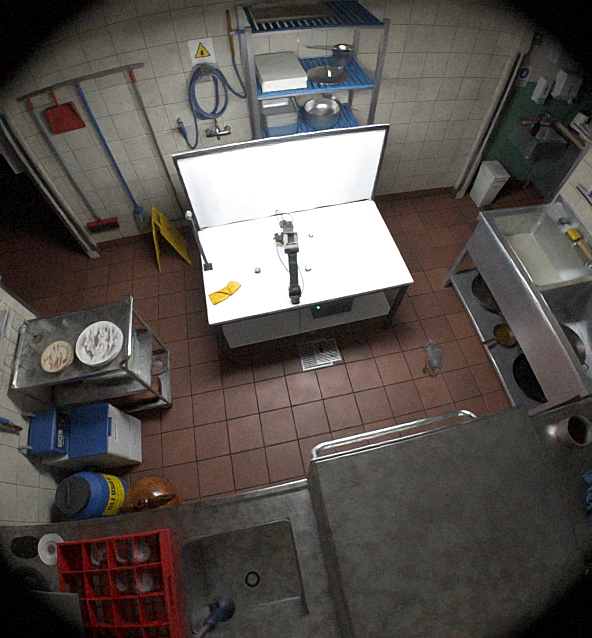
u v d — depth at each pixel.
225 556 1.561
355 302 2.722
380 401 2.560
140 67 2.005
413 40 2.205
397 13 2.021
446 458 0.947
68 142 2.307
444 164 3.320
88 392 2.076
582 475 1.470
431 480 0.919
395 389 2.605
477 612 0.748
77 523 1.376
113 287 3.084
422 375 2.660
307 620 1.228
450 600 0.768
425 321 2.898
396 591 0.785
